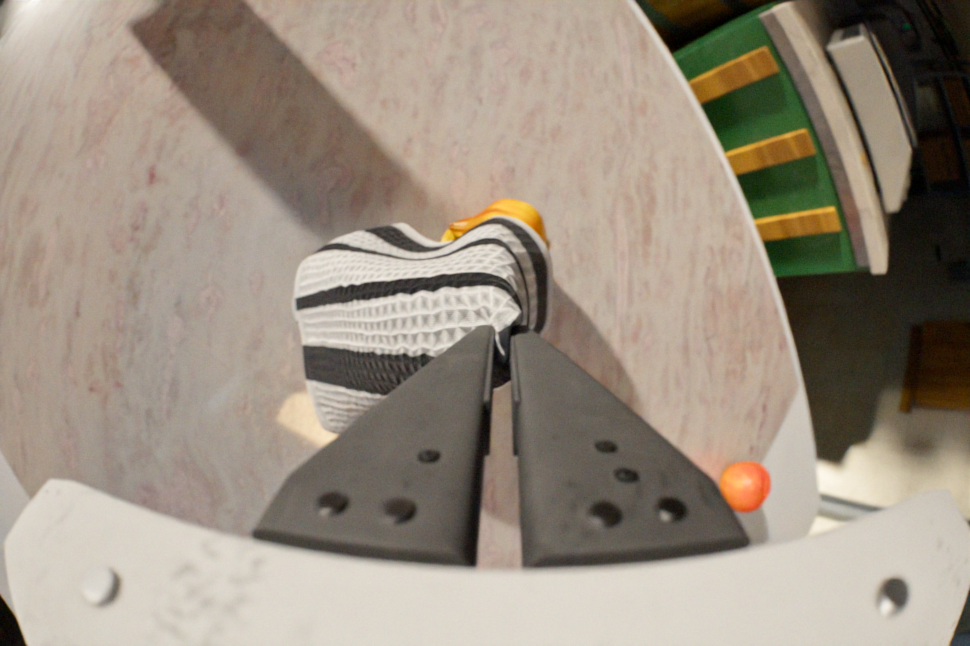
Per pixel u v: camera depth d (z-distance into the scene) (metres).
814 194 0.522
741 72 0.480
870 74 0.345
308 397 0.296
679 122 0.493
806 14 0.393
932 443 0.690
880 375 1.039
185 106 0.244
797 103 0.447
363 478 0.054
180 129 0.244
